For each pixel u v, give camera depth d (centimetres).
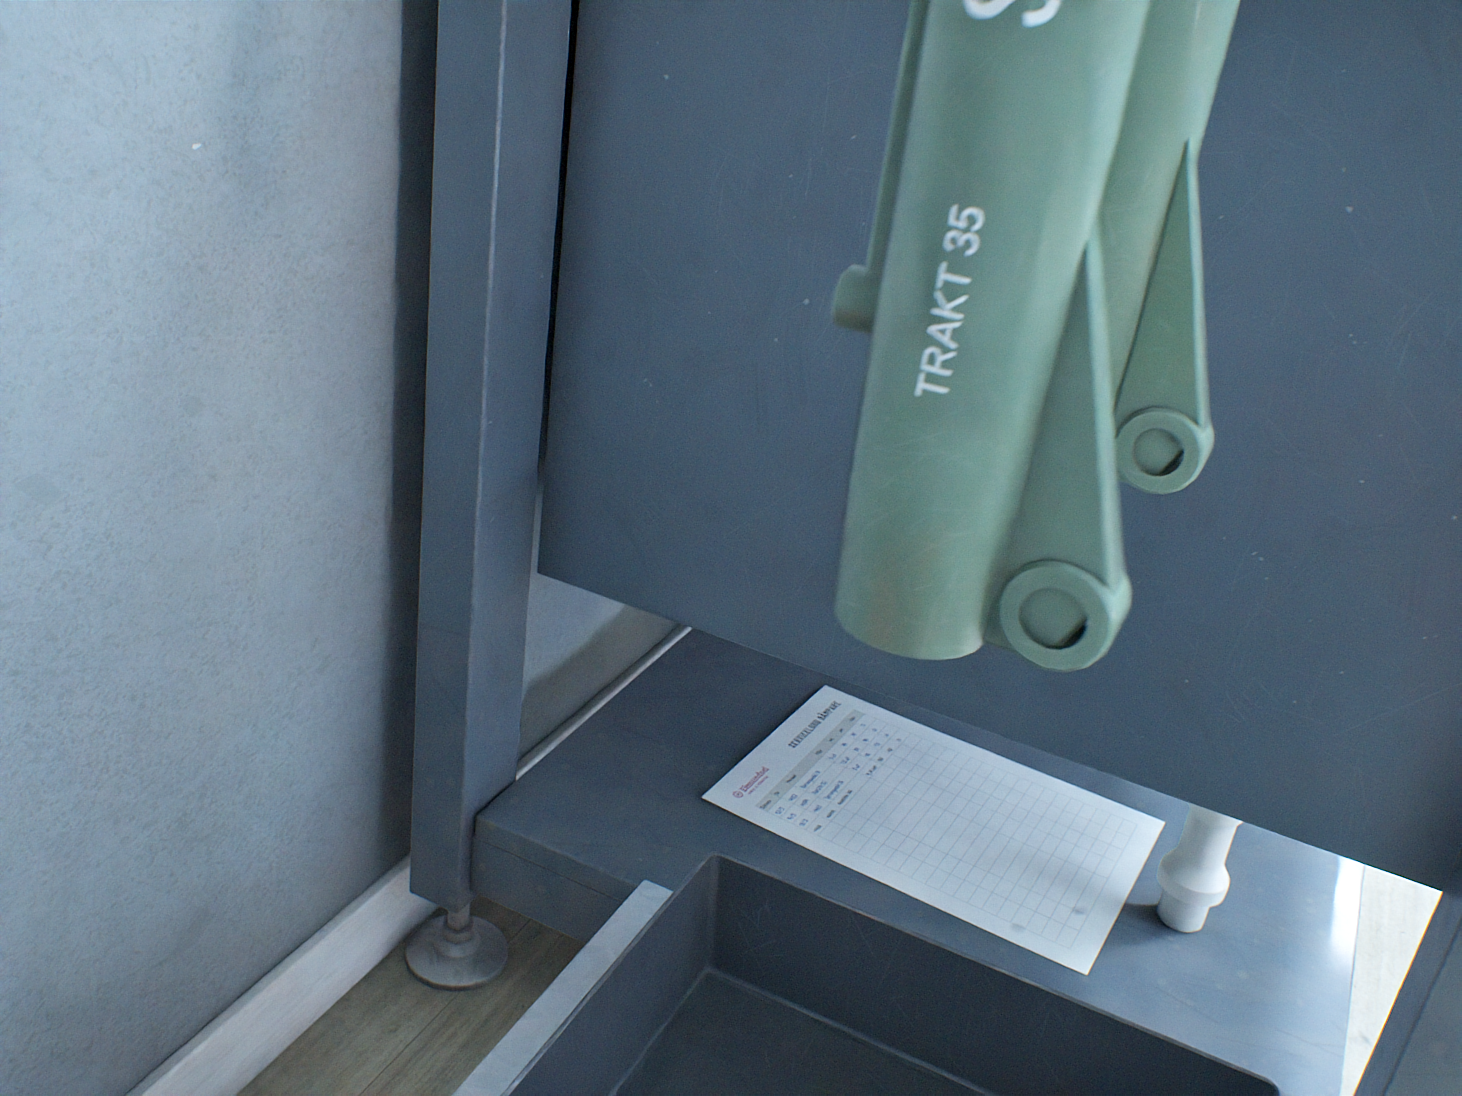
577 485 94.3
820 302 81.8
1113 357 41.2
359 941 104.3
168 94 66.7
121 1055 85.0
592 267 87.9
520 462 91.6
